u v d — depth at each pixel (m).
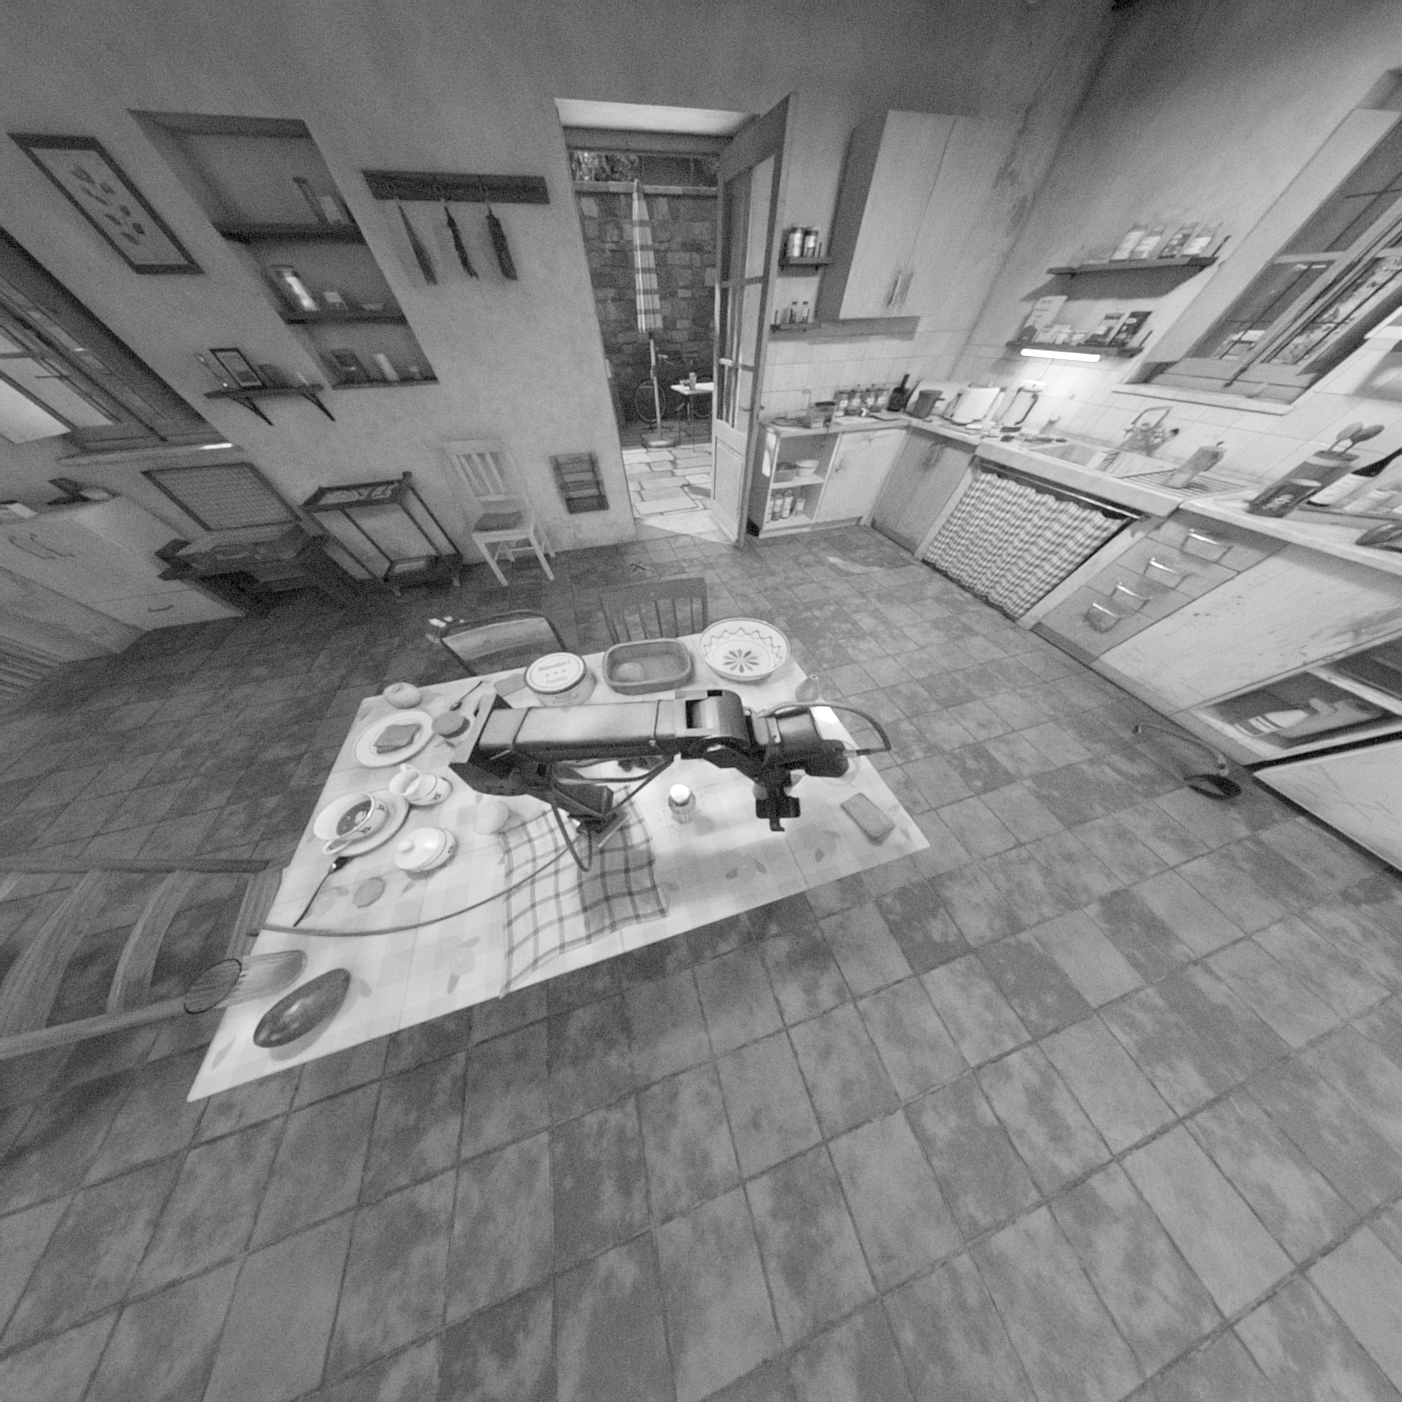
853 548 2.908
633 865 0.620
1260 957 1.079
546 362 1.968
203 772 1.578
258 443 1.926
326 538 2.296
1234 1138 0.849
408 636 2.216
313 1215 0.797
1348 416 1.321
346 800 0.652
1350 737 1.243
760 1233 0.773
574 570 2.739
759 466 2.699
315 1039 0.478
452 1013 1.023
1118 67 1.589
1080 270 1.751
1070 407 2.039
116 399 1.743
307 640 2.205
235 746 1.670
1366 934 1.113
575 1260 0.755
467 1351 0.690
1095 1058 0.942
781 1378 0.668
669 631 2.207
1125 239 1.630
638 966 1.089
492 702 0.305
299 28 1.145
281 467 2.035
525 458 2.328
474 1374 0.675
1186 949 1.095
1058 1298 0.717
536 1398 0.659
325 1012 0.471
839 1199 0.800
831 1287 0.729
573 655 0.867
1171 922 1.143
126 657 2.122
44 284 1.386
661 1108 0.895
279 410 1.844
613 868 0.617
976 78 1.574
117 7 1.059
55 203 1.267
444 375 1.901
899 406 2.588
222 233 1.408
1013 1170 0.823
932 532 2.576
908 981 1.055
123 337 1.534
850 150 1.635
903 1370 0.673
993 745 1.605
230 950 0.794
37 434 1.677
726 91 1.437
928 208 1.701
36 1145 0.871
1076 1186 0.807
